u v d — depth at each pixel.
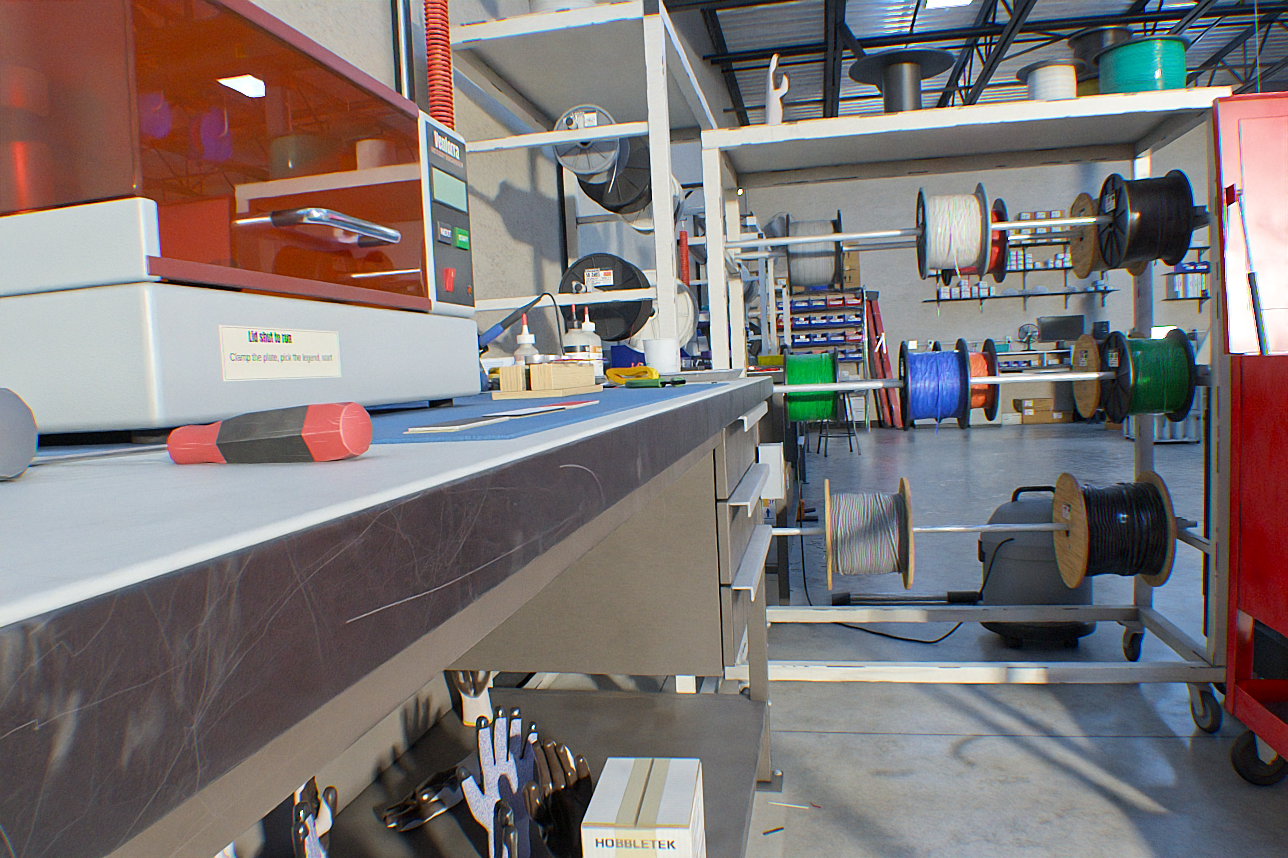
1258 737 1.718
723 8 7.603
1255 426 1.641
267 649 0.157
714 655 1.280
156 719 0.129
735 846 1.306
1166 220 1.959
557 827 1.166
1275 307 1.732
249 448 0.302
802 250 2.380
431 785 1.482
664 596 1.287
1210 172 1.904
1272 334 1.737
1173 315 10.910
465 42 1.988
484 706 1.822
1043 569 2.597
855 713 2.275
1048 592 2.599
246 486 0.234
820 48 8.094
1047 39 8.619
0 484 0.276
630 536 1.289
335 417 0.292
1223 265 1.742
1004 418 11.159
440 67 1.896
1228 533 1.946
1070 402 11.265
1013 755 1.972
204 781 0.138
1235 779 1.775
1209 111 1.888
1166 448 7.689
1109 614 2.493
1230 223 1.748
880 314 11.157
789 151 2.336
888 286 11.596
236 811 0.206
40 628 0.109
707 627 1.278
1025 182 11.125
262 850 1.252
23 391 0.427
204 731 0.139
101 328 0.414
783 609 2.688
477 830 1.390
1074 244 2.380
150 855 0.178
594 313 2.167
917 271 11.503
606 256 2.144
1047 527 2.277
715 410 0.840
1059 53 9.276
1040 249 11.166
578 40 2.119
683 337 2.911
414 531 0.216
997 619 2.559
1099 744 1.994
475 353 0.806
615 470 0.428
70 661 0.114
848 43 7.174
